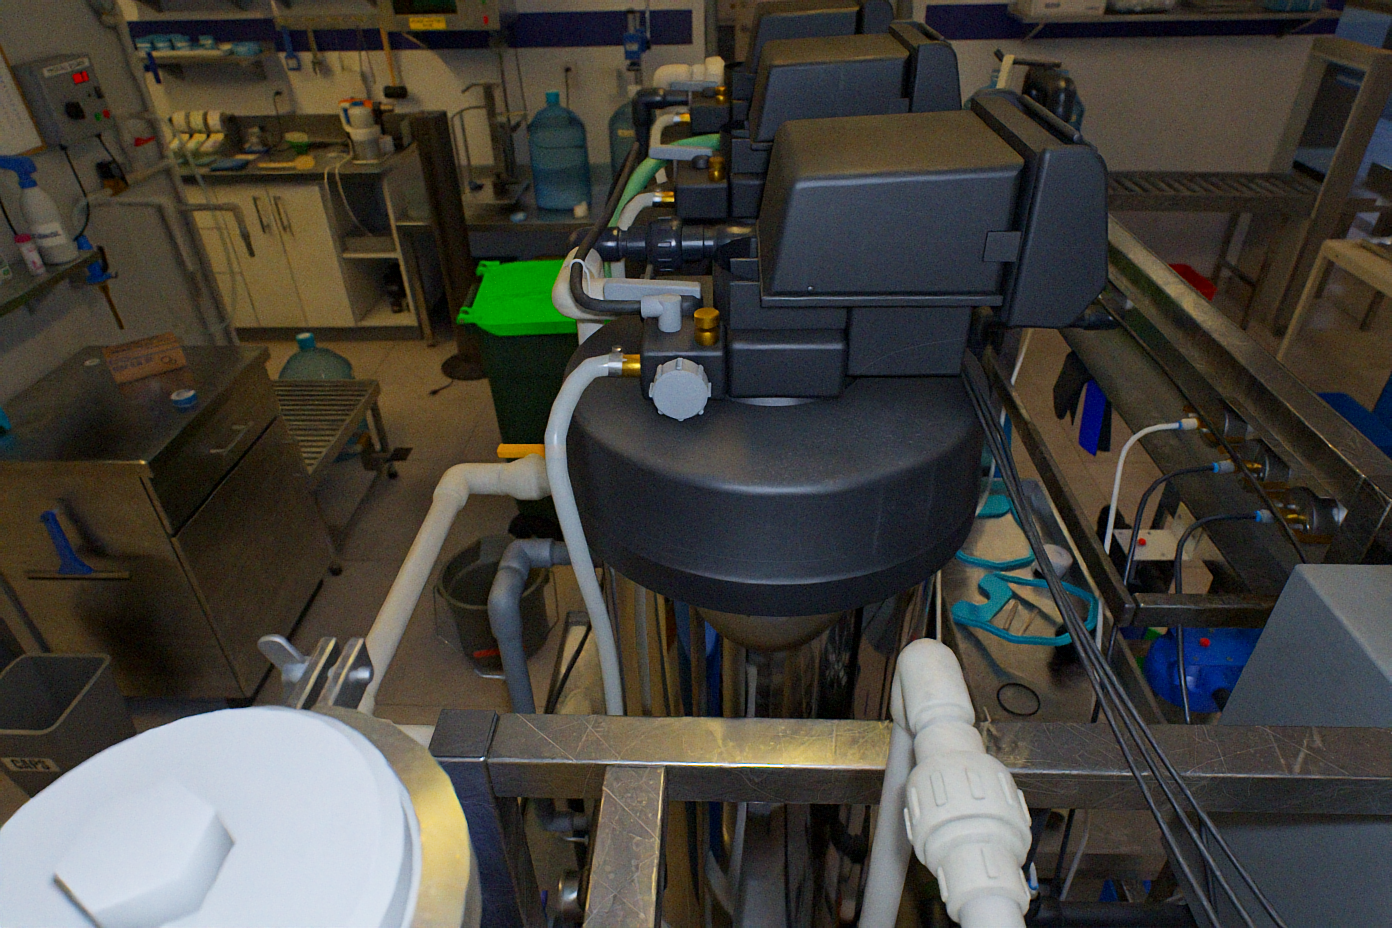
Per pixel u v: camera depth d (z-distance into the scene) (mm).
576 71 3934
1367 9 5050
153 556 1943
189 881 193
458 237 3579
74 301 2227
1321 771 497
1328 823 672
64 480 1827
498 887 597
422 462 3300
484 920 623
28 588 2017
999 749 515
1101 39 3793
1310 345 3960
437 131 3332
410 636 2524
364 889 202
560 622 2560
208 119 4014
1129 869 1180
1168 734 521
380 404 3685
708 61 1556
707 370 603
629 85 3978
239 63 3790
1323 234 3764
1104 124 3994
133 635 2095
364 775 228
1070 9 3515
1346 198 3673
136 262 2459
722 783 519
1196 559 2734
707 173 965
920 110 865
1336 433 797
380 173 3663
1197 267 4364
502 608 896
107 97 2341
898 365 608
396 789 230
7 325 2021
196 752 235
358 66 3976
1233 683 1372
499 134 3976
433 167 3400
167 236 2593
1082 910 944
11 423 1932
